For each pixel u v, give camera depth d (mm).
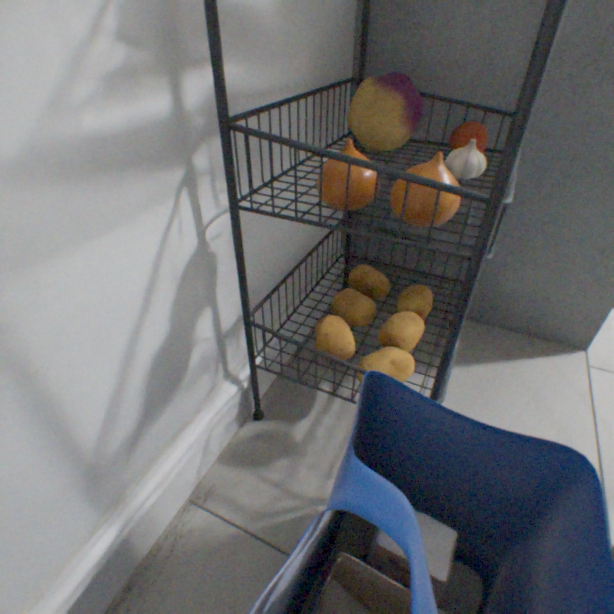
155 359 466
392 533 289
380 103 589
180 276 466
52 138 290
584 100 631
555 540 349
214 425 611
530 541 418
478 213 802
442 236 863
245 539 554
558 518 361
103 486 444
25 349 317
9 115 261
